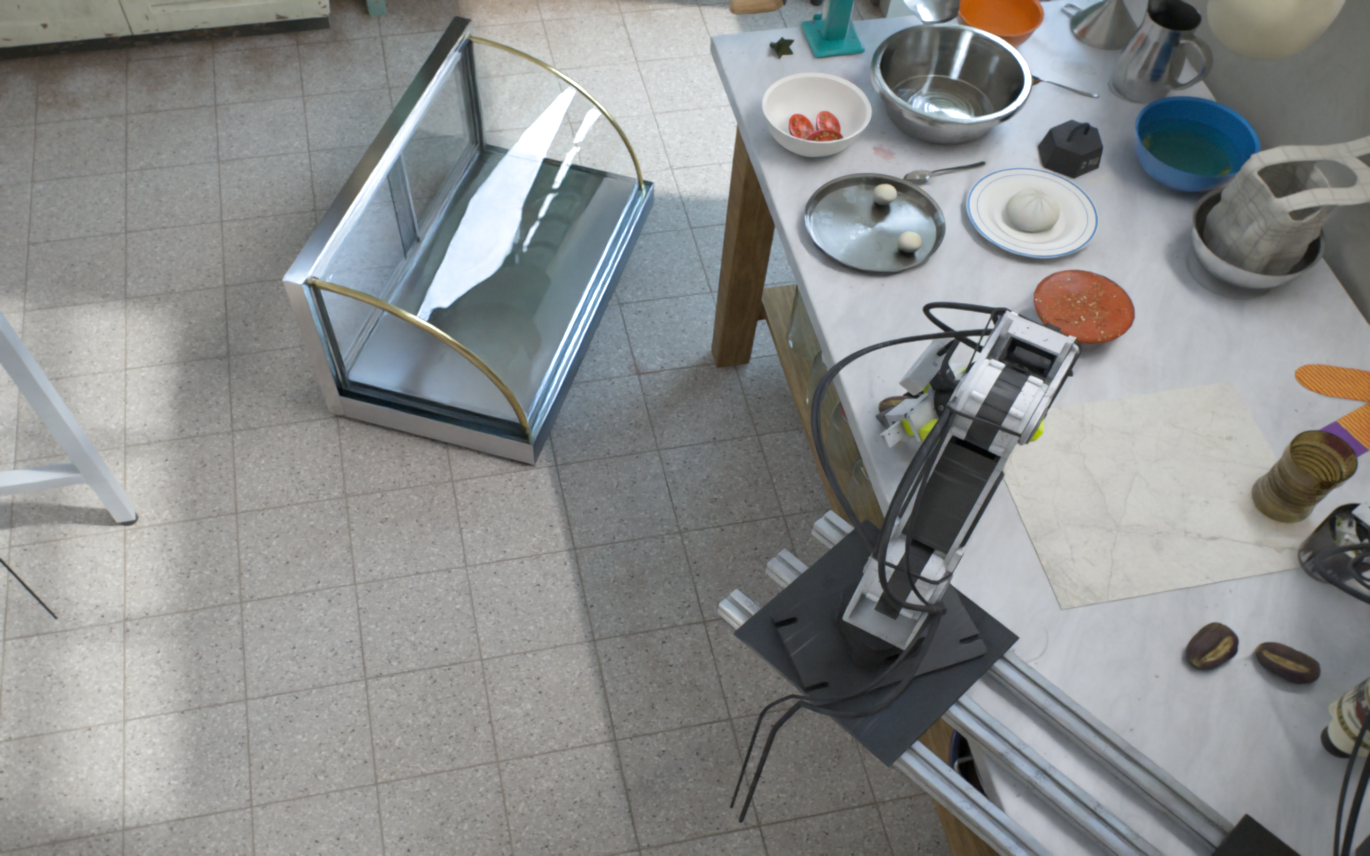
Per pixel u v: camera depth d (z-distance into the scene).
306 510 2.524
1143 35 1.958
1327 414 1.708
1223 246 1.790
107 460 2.569
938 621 1.310
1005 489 1.620
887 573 1.307
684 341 2.802
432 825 2.188
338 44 3.301
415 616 2.406
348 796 2.210
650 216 3.008
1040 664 1.486
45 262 2.851
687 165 3.108
